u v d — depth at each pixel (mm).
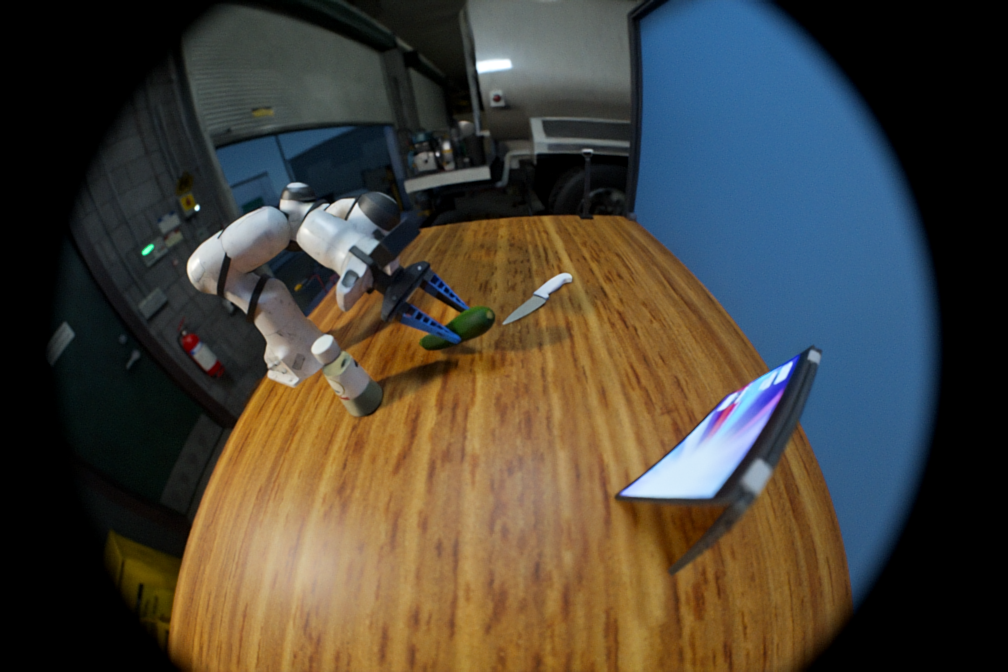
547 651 167
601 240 865
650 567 218
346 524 298
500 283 705
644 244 825
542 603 213
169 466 837
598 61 1059
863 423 130
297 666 121
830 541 115
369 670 143
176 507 783
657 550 231
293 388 511
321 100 1907
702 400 370
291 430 426
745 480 120
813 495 183
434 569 255
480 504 316
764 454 127
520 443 376
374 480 350
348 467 367
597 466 332
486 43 1051
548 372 466
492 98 1369
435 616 209
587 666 143
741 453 156
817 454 219
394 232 310
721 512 237
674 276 656
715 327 489
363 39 2035
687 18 206
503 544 274
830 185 142
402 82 3893
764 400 204
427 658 166
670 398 387
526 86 1292
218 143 926
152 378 820
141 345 718
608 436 362
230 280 334
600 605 199
